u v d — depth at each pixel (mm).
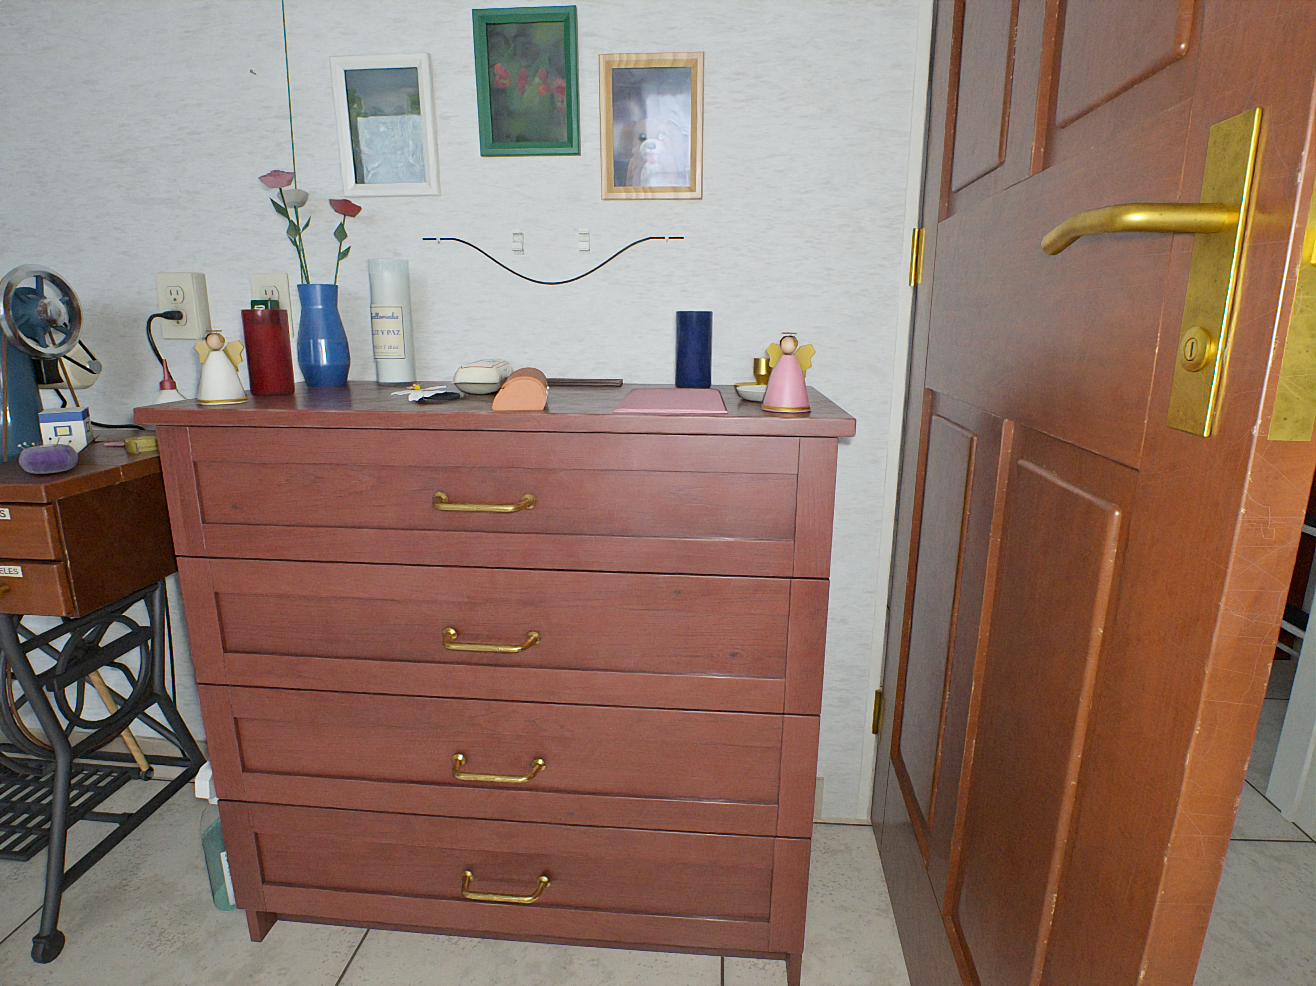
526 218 1212
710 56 1132
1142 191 498
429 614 950
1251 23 385
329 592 946
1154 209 406
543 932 1047
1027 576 697
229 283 1277
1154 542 473
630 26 1131
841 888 1247
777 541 882
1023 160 724
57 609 915
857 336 1214
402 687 970
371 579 936
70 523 918
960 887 880
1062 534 623
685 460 868
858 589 1317
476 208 1214
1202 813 433
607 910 1034
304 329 1141
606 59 1118
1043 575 660
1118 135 533
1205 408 417
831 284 1198
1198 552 425
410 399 943
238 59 1187
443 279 1246
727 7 1114
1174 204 406
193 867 1274
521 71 1146
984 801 790
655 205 1191
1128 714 496
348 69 1155
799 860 984
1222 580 402
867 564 1305
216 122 1214
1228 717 417
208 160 1229
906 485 1208
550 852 1013
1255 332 381
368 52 1169
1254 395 381
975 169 895
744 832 981
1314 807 1353
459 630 952
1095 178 568
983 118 867
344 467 912
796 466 859
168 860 1289
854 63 1119
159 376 1328
